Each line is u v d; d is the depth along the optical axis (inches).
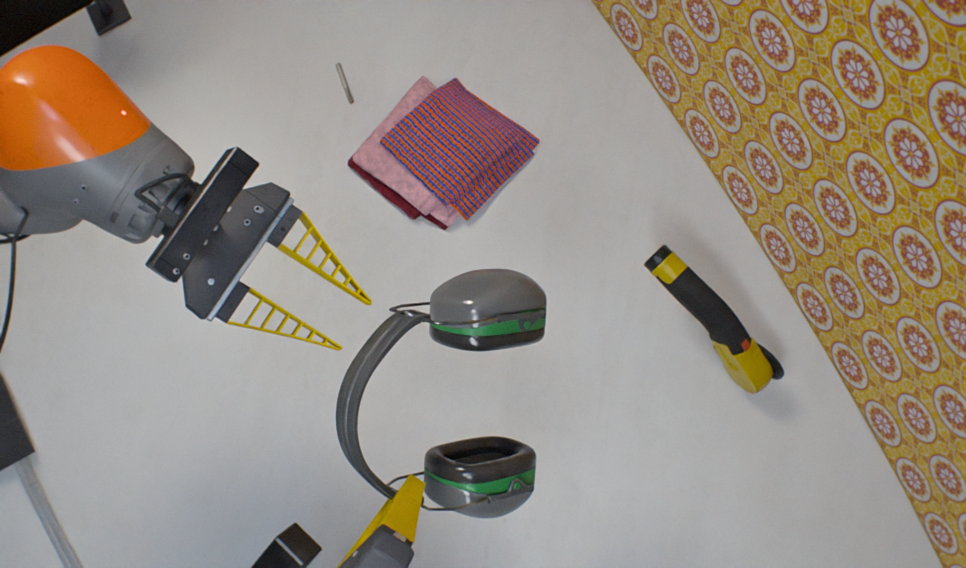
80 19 51.17
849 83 33.94
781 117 40.29
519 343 32.54
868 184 36.45
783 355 48.07
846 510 46.32
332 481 45.93
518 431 46.79
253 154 49.55
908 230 35.28
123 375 46.70
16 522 44.68
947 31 26.81
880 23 30.03
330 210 48.99
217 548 44.95
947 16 26.39
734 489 46.45
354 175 49.46
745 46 39.78
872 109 33.42
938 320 36.23
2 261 47.78
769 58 38.48
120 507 45.18
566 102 50.78
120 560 44.56
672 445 46.87
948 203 31.76
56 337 46.99
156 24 51.17
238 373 46.95
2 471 45.25
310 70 50.73
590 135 50.40
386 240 48.73
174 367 46.89
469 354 47.57
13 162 27.72
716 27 41.20
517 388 47.27
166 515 45.20
